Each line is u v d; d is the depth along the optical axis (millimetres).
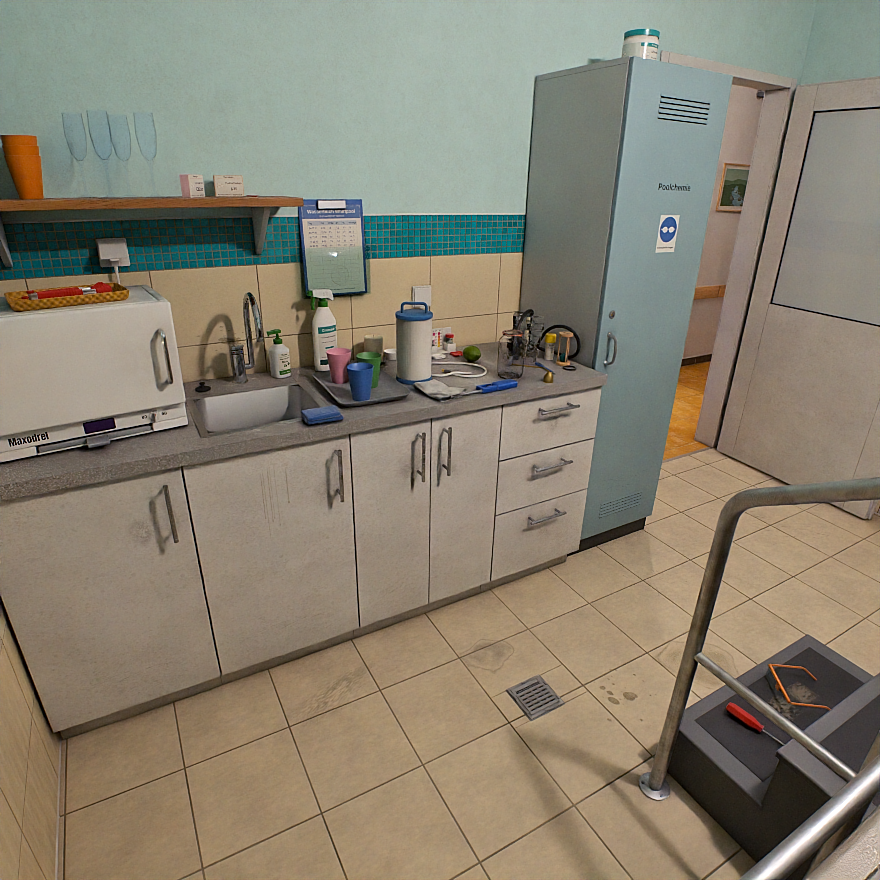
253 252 1877
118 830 1407
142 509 1447
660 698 1830
